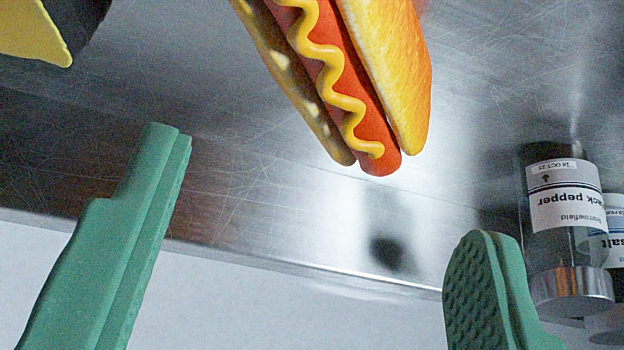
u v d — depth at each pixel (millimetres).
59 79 327
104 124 350
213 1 274
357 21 214
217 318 362
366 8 211
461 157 387
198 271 366
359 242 397
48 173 328
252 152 386
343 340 392
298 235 380
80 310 114
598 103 334
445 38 292
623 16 276
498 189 423
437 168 400
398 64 241
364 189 413
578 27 283
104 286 120
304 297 390
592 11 274
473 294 167
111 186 340
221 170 372
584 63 305
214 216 360
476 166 396
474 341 159
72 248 124
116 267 124
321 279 395
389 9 222
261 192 379
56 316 112
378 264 398
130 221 133
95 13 255
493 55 302
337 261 385
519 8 274
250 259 367
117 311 118
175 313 352
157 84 329
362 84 248
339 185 406
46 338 109
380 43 227
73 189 330
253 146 381
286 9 202
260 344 367
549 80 318
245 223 367
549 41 292
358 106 249
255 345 366
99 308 116
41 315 112
